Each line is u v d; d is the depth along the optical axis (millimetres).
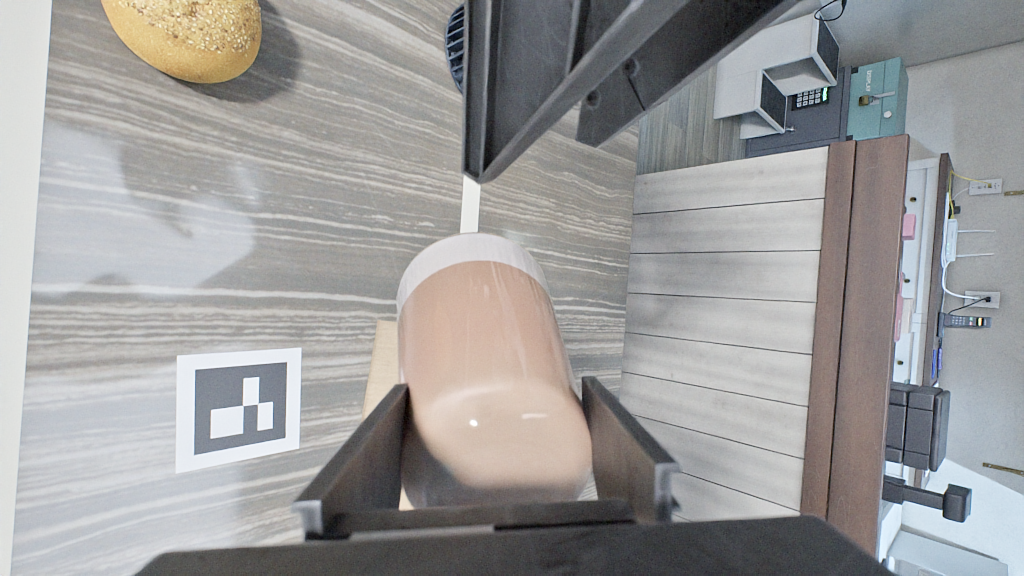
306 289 325
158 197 266
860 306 851
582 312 538
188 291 278
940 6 2097
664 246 1138
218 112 284
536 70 116
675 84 151
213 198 284
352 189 344
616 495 115
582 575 58
